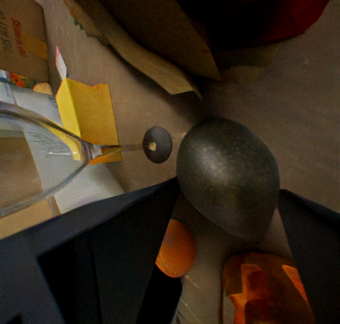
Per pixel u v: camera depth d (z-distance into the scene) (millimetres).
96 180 222
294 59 68
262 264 88
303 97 69
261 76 78
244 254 103
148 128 155
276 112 77
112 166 246
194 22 93
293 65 68
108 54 174
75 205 172
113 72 176
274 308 76
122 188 239
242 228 55
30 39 320
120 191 231
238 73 65
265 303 81
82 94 159
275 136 80
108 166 258
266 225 59
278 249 93
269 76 75
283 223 53
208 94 100
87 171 226
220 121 53
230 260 110
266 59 64
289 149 77
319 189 72
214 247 130
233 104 91
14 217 233
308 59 65
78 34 217
